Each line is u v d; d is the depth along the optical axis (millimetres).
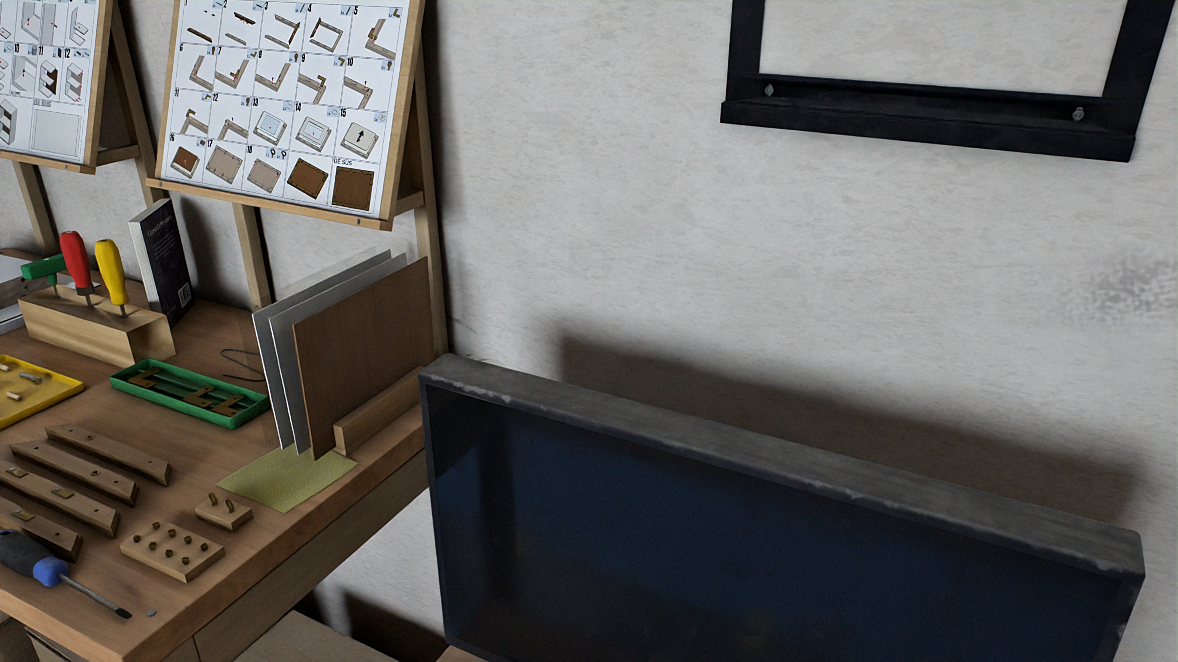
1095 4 746
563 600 992
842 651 825
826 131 881
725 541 839
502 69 1056
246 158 1160
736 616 872
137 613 826
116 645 789
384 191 1058
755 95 915
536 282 1167
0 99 1402
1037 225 839
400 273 1113
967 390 940
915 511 727
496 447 941
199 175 1201
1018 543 693
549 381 935
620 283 1101
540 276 1159
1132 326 835
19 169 1599
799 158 924
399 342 1145
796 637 845
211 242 1471
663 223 1036
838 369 1003
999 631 734
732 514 821
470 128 1115
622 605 947
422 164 1133
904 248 910
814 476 771
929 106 838
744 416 1093
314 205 1108
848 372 999
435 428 977
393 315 1120
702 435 834
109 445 1064
